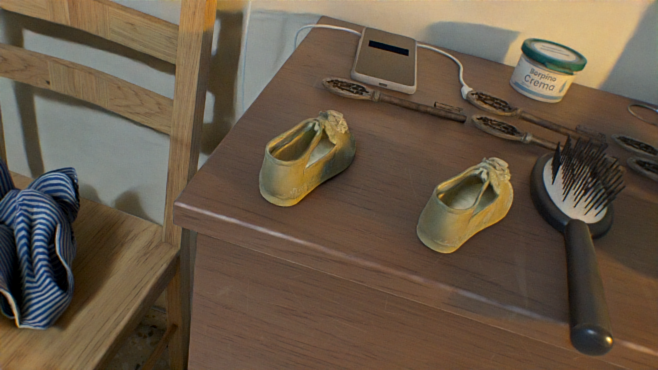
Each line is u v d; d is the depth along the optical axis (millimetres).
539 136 504
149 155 923
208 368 445
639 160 487
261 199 342
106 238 816
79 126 925
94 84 747
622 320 313
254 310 384
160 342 956
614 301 326
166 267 797
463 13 655
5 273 619
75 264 763
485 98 533
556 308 311
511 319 309
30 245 642
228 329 405
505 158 454
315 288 354
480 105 517
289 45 737
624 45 630
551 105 576
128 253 800
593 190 377
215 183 346
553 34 643
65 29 815
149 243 825
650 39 619
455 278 315
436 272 316
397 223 349
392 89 525
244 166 369
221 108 828
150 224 860
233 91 804
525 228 373
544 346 332
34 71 762
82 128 926
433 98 530
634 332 307
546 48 579
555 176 396
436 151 440
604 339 269
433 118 492
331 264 320
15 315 601
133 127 895
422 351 364
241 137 399
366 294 345
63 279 690
